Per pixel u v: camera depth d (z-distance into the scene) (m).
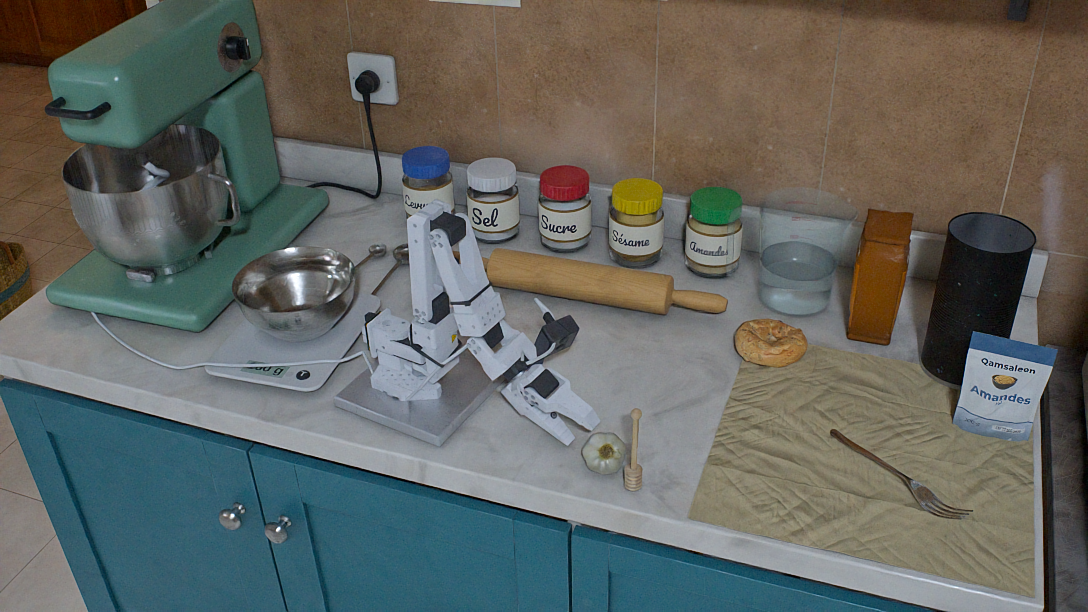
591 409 1.191
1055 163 1.393
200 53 1.460
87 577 1.739
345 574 1.478
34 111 4.382
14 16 4.634
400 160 1.750
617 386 1.349
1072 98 1.341
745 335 1.379
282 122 1.820
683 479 1.206
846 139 1.481
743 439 1.257
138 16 1.477
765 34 1.441
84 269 1.546
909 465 1.208
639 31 1.504
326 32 1.690
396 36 1.648
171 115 1.422
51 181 3.833
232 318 1.500
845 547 1.110
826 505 1.162
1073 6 1.282
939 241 1.491
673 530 1.159
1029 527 1.124
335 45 1.697
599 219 1.675
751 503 1.170
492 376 1.224
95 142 1.386
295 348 1.406
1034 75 1.343
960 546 1.106
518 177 1.686
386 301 1.525
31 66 4.826
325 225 1.714
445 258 1.169
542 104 1.623
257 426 1.319
